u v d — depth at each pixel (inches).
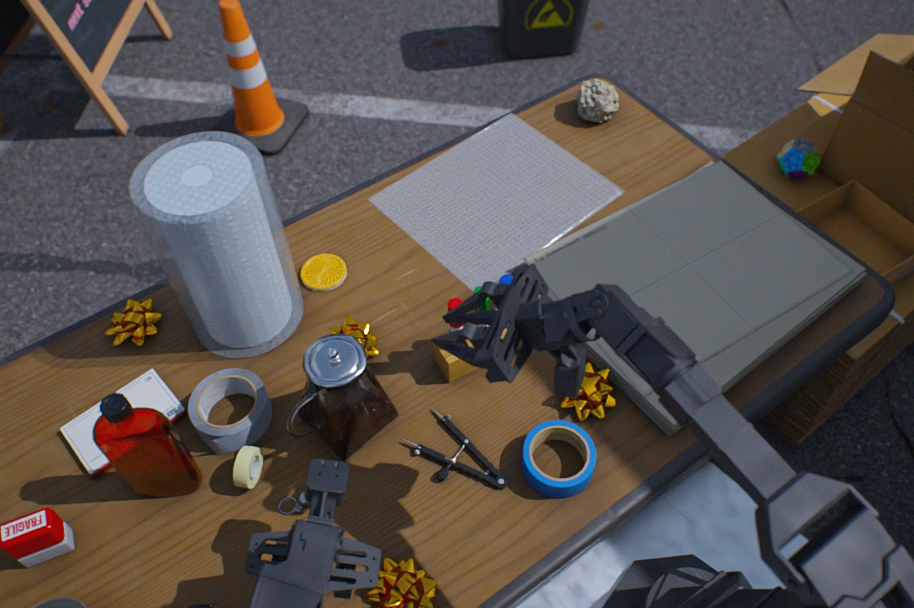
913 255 64.80
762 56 114.04
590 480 42.16
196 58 114.97
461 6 122.73
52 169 100.52
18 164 101.18
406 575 37.98
